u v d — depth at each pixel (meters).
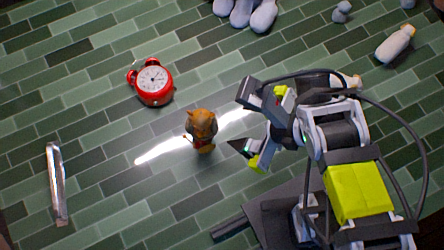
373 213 0.566
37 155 0.982
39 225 0.932
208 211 0.946
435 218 1.677
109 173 0.971
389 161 0.988
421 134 1.010
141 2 1.119
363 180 0.587
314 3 1.125
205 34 1.090
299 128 0.714
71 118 1.013
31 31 1.087
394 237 0.551
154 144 0.994
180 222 0.938
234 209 0.948
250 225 0.937
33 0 1.117
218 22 1.102
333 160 0.601
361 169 0.596
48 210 0.942
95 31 1.089
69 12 1.106
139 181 0.966
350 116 0.659
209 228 0.934
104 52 1.070
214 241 0.925
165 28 1.095
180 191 0.960
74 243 0.920
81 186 0.961
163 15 1.107
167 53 1.072
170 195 0.956
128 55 1.068
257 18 1.051
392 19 1.112
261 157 0.739
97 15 1.105
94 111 1.019
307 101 0.687
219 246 0.922
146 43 1.080
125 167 0.976
